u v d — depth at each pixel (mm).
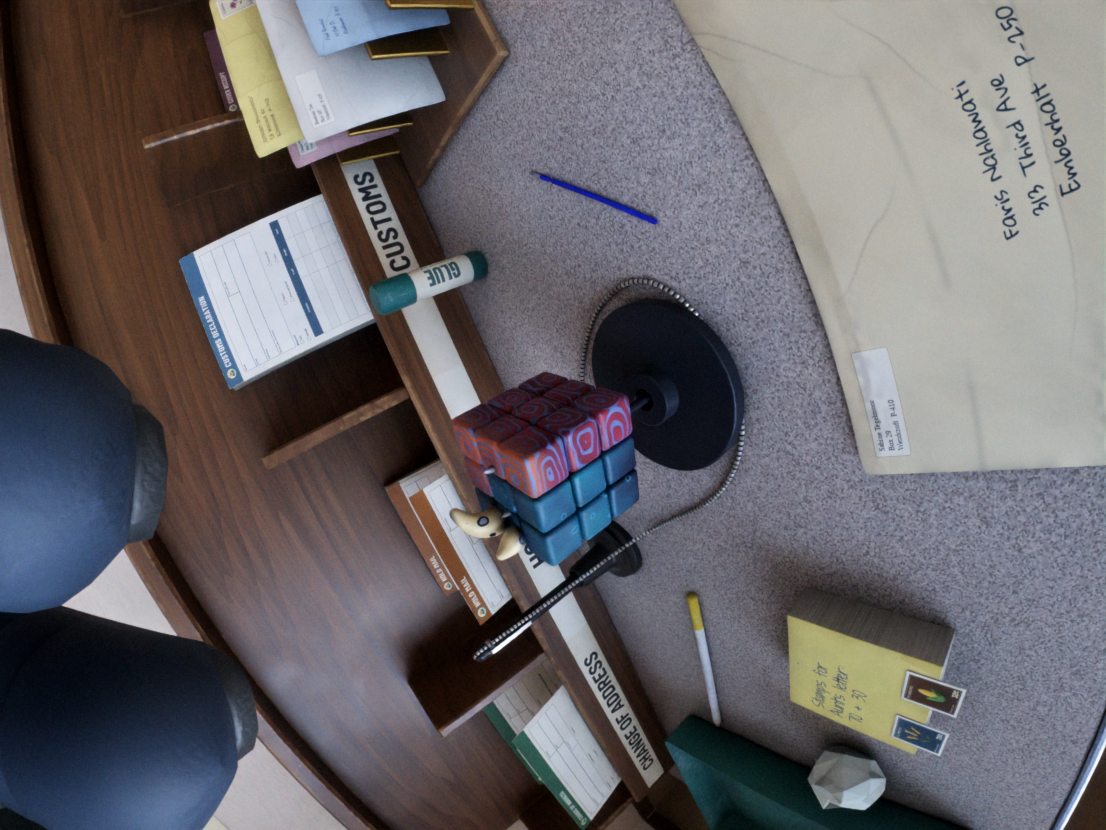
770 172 156
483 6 217
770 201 165
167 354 362
